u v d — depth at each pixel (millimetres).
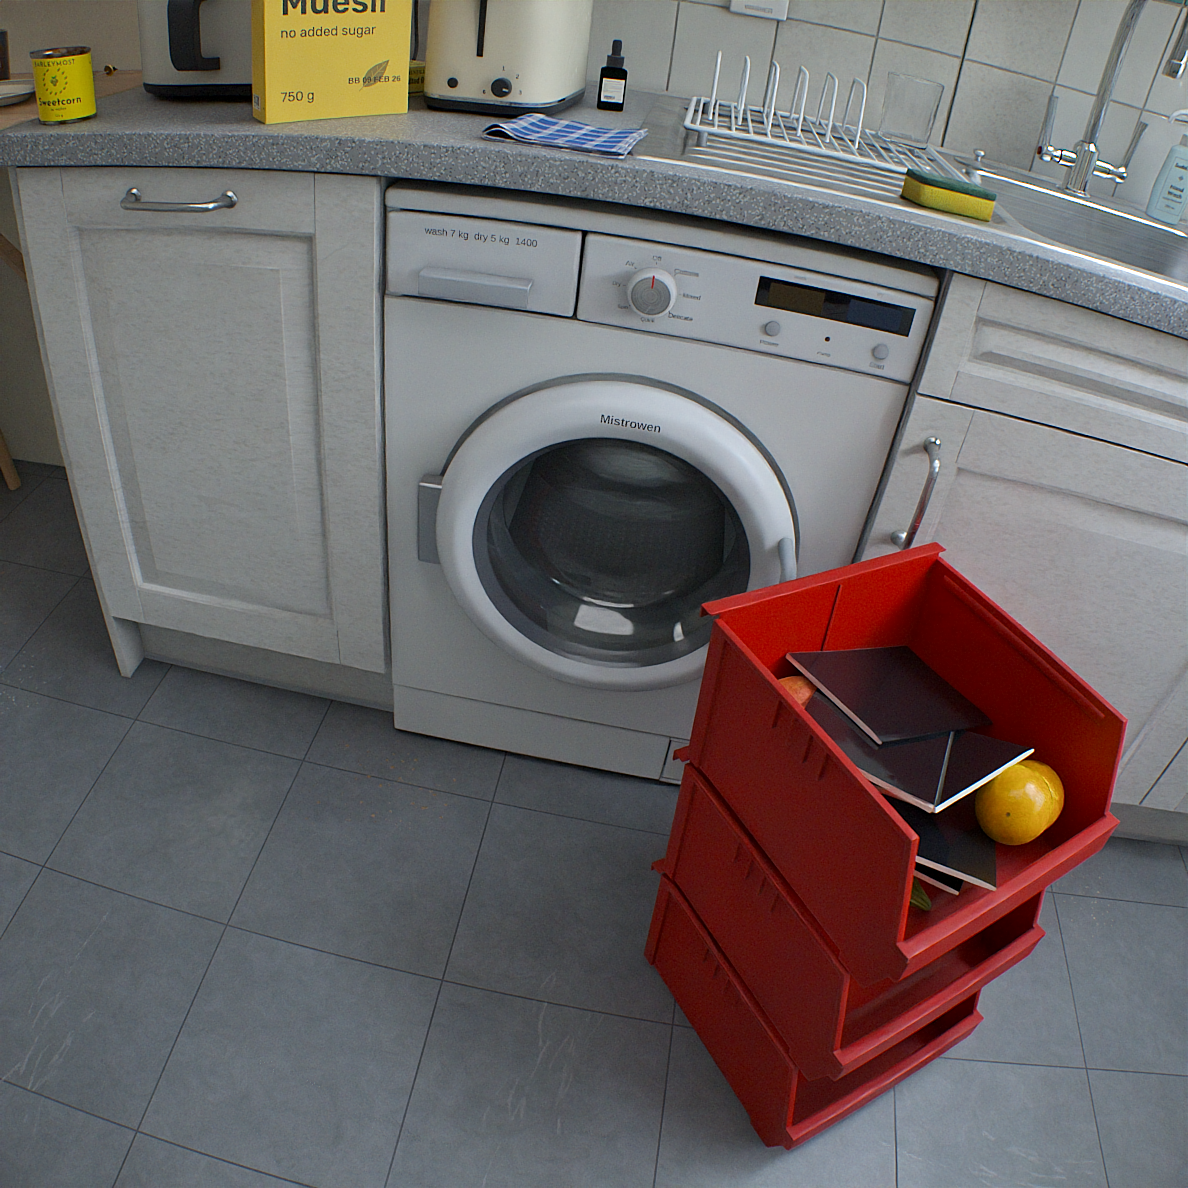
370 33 870
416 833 1296
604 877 1270
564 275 922
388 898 1207
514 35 897
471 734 1403
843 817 736
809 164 965
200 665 1491
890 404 951
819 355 928
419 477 1118
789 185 835
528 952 1166
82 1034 986
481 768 1403
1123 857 1354
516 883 1248
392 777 1371
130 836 1225
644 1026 1096
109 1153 881
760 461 998
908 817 819
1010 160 1222
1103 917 1259
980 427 930
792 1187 939
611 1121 994
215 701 1447
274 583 1253
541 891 1242
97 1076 949
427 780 1374
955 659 974
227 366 1043
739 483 995
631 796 1389
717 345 949
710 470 994
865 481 1016
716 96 1257
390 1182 910
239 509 1179
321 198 893
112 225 941
